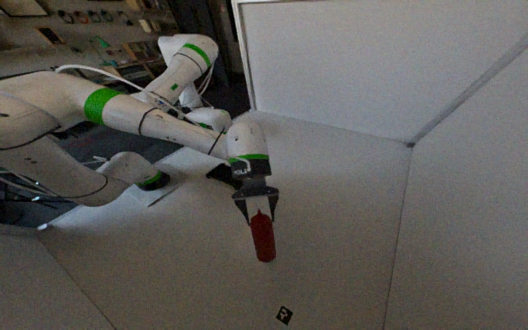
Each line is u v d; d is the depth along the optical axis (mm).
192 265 577
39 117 317
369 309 483
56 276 529
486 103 595
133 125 408
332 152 1015
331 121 1204
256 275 551
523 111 433
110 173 605
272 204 393
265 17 862
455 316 314
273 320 470
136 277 554
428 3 596
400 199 756
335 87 991
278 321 468
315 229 662
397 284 497
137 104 406
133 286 536
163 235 658
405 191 785
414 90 825
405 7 627
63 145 2517
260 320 470
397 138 1076
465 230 394
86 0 2441
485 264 317
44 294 450
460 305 317
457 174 526
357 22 720
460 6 571
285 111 1328
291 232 655
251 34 963
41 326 374
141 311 490
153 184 790
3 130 279
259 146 388
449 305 335
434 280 395
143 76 3102
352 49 805
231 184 804
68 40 2489
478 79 687
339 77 935
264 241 381
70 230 682
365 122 1088
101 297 517
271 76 1128
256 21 896
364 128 1127
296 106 1238
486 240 339
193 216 716
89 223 703
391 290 506
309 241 628
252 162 370
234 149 380
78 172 443
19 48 2127
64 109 343
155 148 2407
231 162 389
